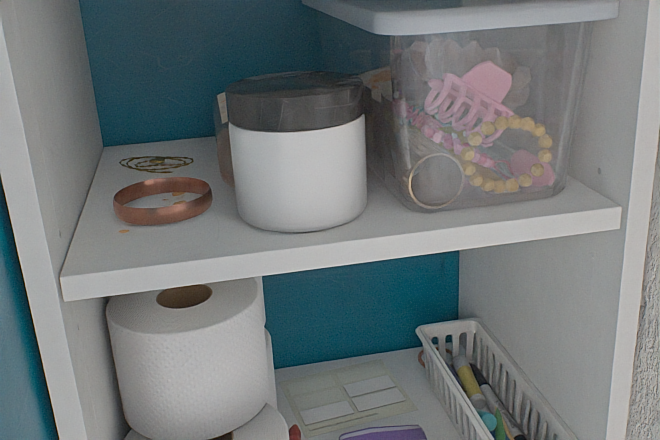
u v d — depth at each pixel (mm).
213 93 694
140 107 685
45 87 450
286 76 489
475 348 790
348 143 450
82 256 443
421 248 457
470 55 501
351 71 641
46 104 447
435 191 500
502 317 704
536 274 619
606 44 475
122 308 549
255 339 554
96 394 499
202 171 594
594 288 527
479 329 753
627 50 453
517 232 467
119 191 514
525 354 661
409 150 486
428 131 511
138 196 531
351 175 458
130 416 556
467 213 478
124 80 674
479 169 541
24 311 420
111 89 674
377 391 752
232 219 489
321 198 450
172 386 524
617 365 515
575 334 563
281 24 685
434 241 457
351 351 823
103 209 520
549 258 591
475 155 508
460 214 477
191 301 588
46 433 437
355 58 659
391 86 590
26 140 384
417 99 579
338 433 692
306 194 446
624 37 455
